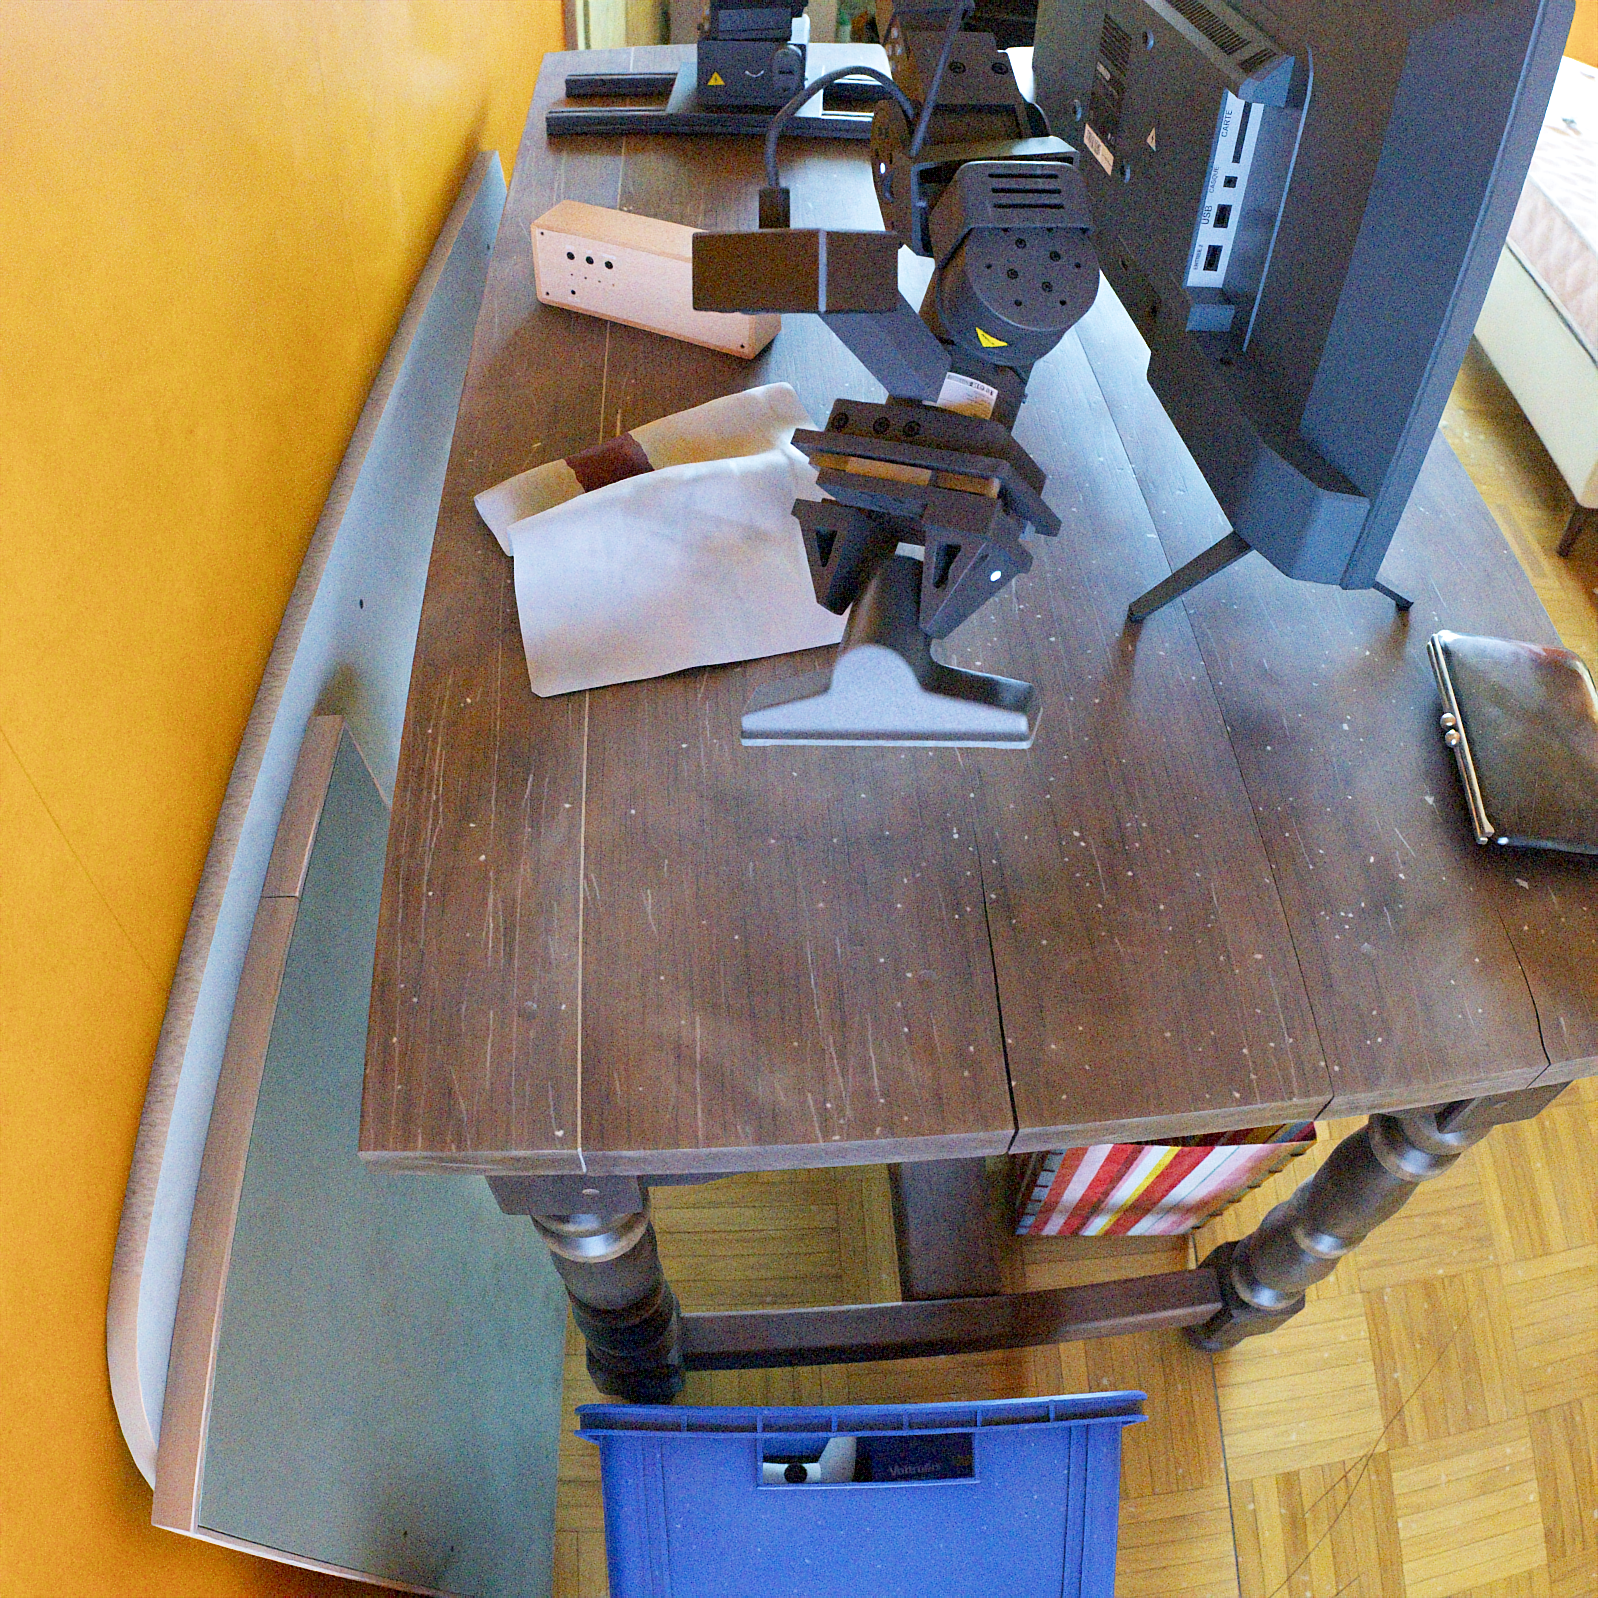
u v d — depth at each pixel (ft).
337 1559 2.148
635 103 3.768
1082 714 2.280
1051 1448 2.623
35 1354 1.543
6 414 1.484
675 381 2.819
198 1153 2.063
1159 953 1.999
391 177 3.091
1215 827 2.144
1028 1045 1.903
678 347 2.900
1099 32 2.491
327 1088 2.449
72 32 1.420
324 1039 2.457
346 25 2.546
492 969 1.950
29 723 1.633
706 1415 2.605
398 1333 2.649
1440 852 2.127
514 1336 3.455
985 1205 3.780
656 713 2.251
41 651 1.656
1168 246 2.396
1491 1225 4.215
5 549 1.529
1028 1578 2.487
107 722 1.883
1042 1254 4.197
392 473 3.153
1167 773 2.209
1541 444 7.098
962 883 2.066
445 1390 2.878
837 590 1.937
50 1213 1.648
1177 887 2.072
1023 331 1.656
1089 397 2.841
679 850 2.088
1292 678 2.353
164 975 2.112
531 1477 3.434
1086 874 2.083
